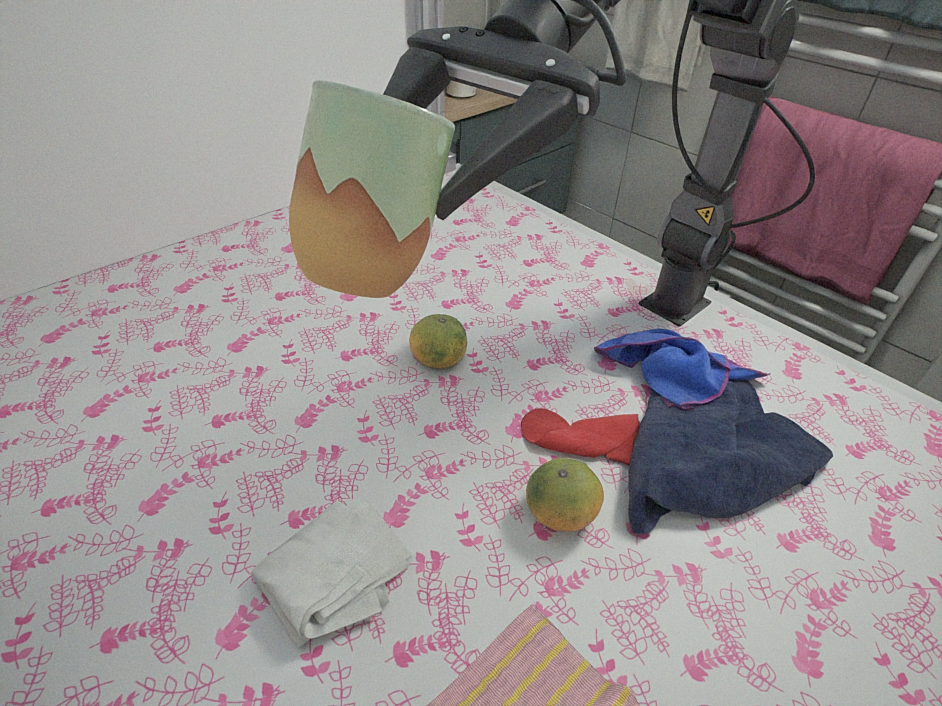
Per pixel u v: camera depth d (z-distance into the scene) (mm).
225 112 962
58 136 823
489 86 405
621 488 663
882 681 518
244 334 840
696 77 1621
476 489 655
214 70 919
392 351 824
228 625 533
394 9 1076
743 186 1533
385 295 352
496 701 491
